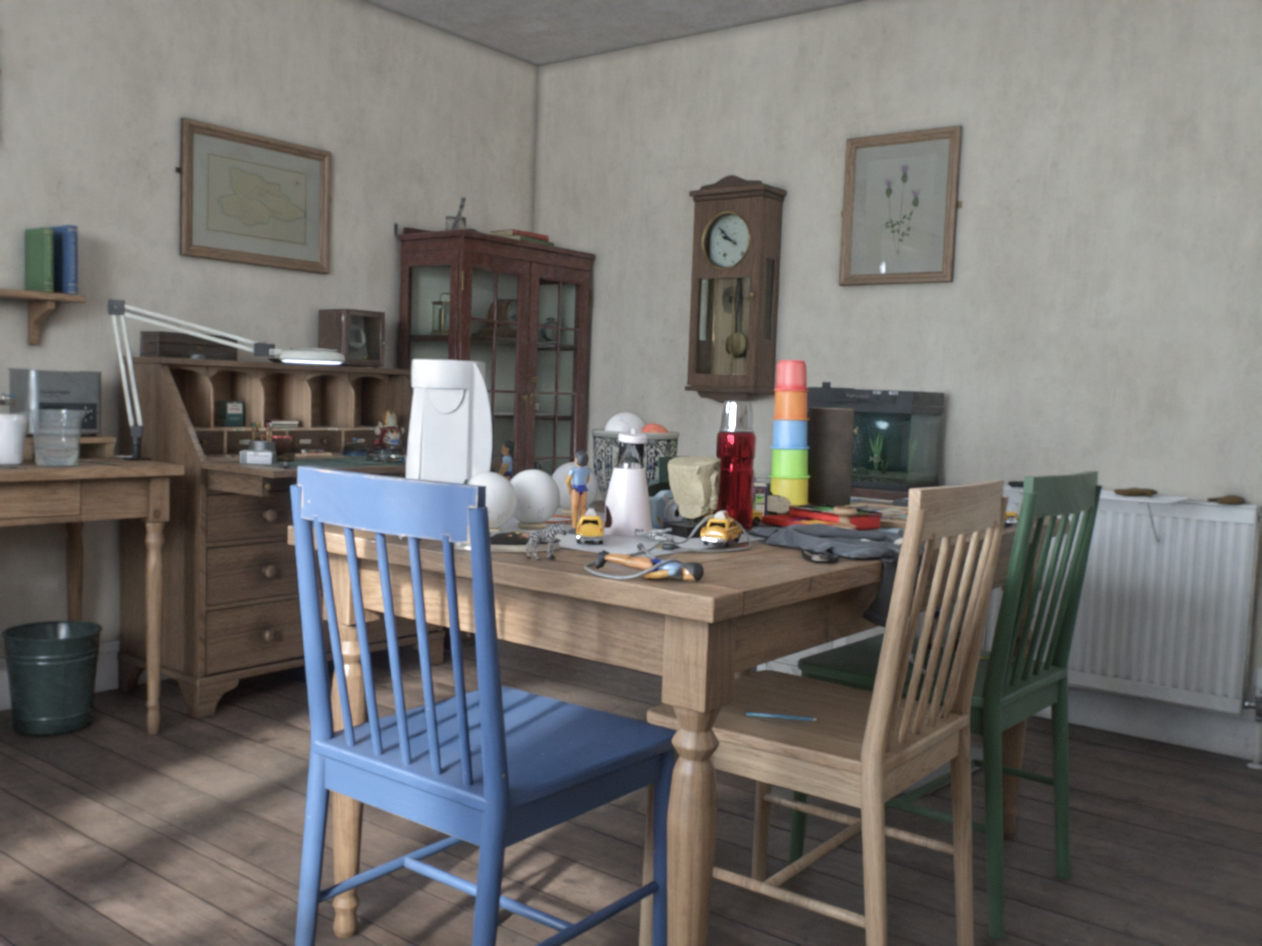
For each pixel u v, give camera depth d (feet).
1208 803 9.521
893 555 5.995
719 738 6.098
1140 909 7.448
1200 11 10.877
